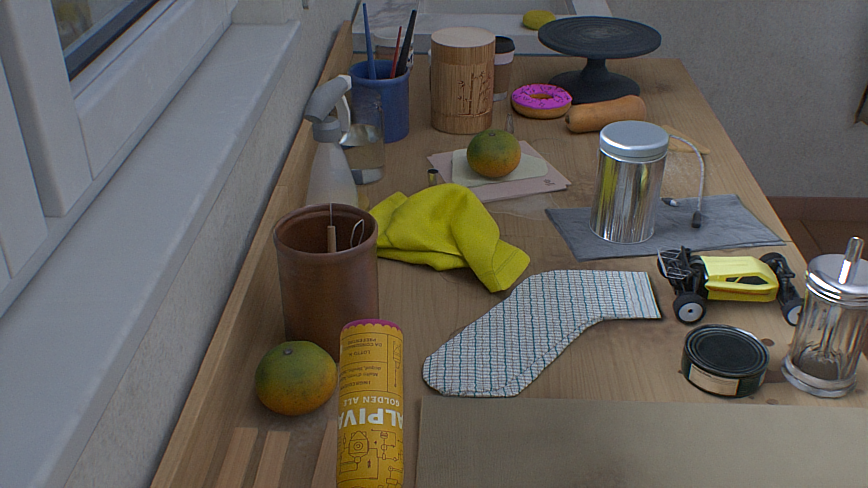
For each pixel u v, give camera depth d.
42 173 0.662
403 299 1.042
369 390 0.704
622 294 1.035
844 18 2.608
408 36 1.380
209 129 0.927
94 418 0.573
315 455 0.821
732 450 0.811
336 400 0.887
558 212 1.213
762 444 0.818
